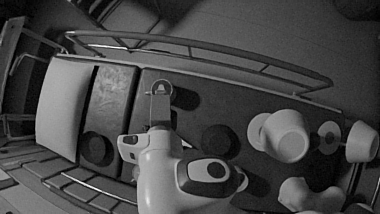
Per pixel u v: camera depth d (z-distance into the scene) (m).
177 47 1.694
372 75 1.531
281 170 0.889
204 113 0.924
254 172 0.899
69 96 0.865
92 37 1.763
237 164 0.906
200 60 0.852
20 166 0.876
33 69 1.823
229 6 1.671
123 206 0.913
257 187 0.895
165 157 0.320
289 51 1.621
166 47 1.701
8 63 0.842
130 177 0.941
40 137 0.879
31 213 0.550
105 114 0.959
